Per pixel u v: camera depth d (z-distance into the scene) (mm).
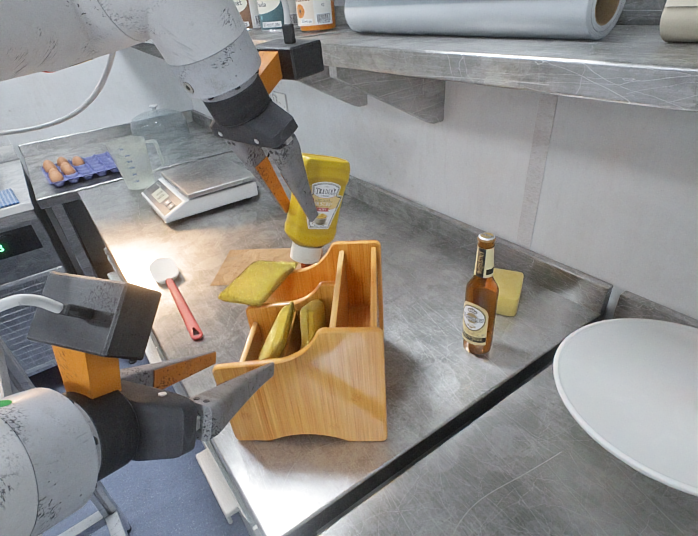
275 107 445
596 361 585
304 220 566
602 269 800
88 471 242
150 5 343
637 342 609
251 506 558
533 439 606
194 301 950
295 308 652
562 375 570
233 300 661
